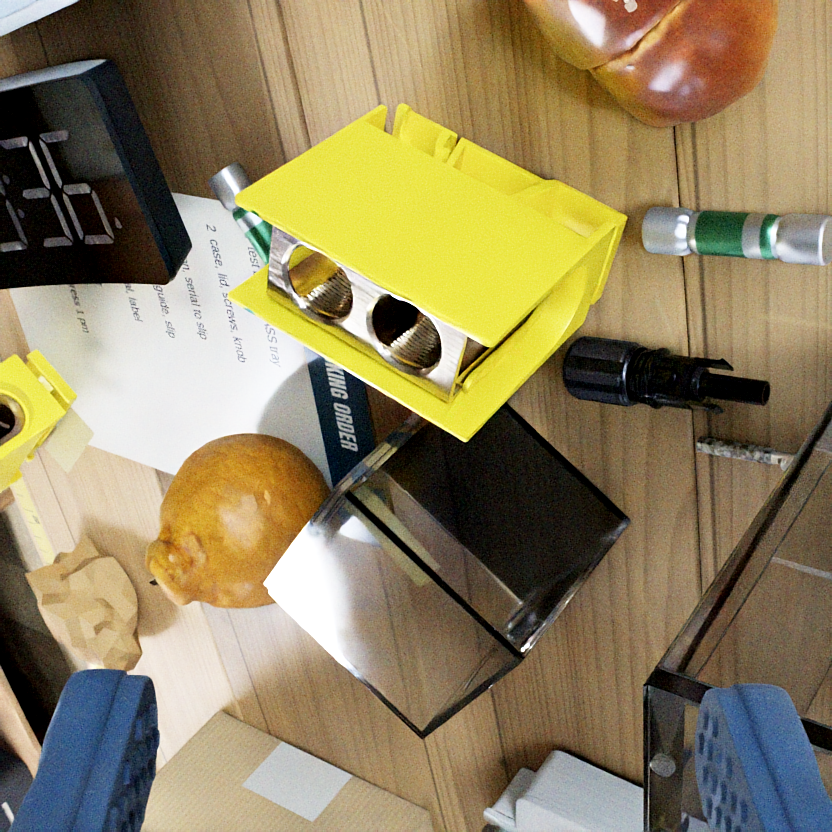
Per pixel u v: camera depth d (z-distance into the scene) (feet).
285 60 1.330
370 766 2.089
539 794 1.664
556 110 1.177
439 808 2.039
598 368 1.247
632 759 1.672
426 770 1.993
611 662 1.584
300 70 1.326
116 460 1.999
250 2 1.312
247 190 1.105
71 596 2.154
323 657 1.975
